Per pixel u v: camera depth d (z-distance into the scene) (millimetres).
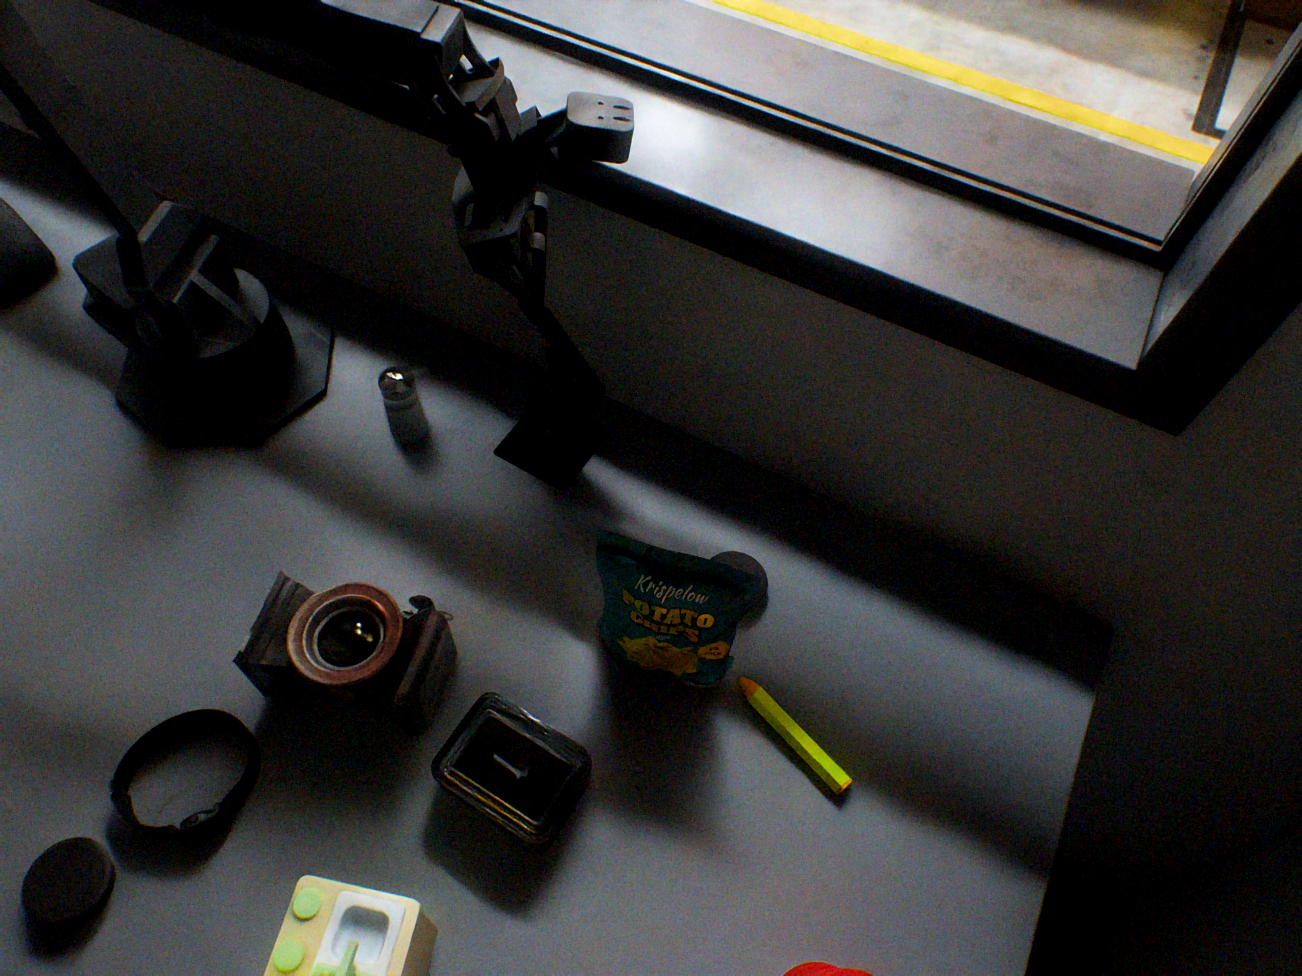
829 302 736
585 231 812
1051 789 744
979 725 771
